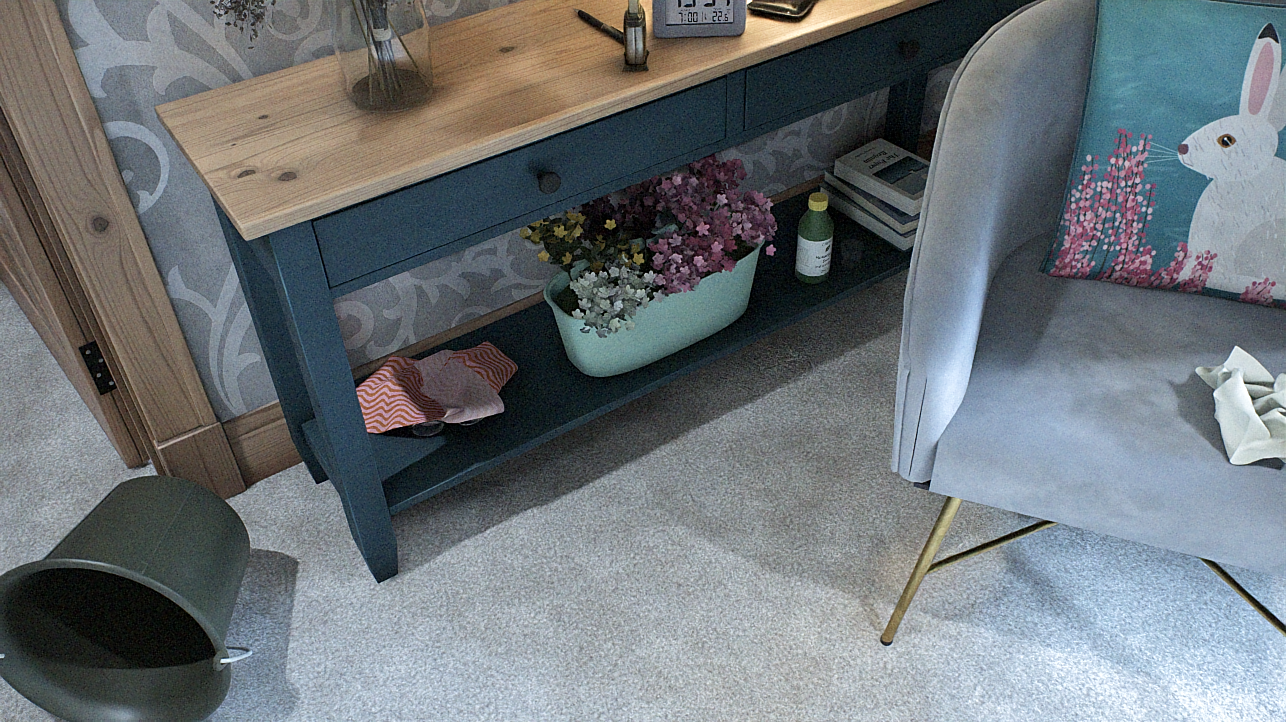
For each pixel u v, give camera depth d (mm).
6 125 1412
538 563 1719
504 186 1422
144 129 1467
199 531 1498
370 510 1590
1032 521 1754
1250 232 1364
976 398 1323
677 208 1791
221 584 1488
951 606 1635
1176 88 1342
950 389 1268
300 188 1270
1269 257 1371
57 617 1528
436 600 1671
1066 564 1687
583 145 1460
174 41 1429
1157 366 1348
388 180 1288
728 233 1751
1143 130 1370
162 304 1588
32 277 1674
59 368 2114
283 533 1782
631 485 1838
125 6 1374
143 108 1452
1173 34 1334
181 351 1646
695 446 1903
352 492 1551
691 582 1683
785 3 1579
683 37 1544
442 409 1755
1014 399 1314
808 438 1909
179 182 1533
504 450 1698
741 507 1794
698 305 1819
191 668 1550
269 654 1607
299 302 1334
